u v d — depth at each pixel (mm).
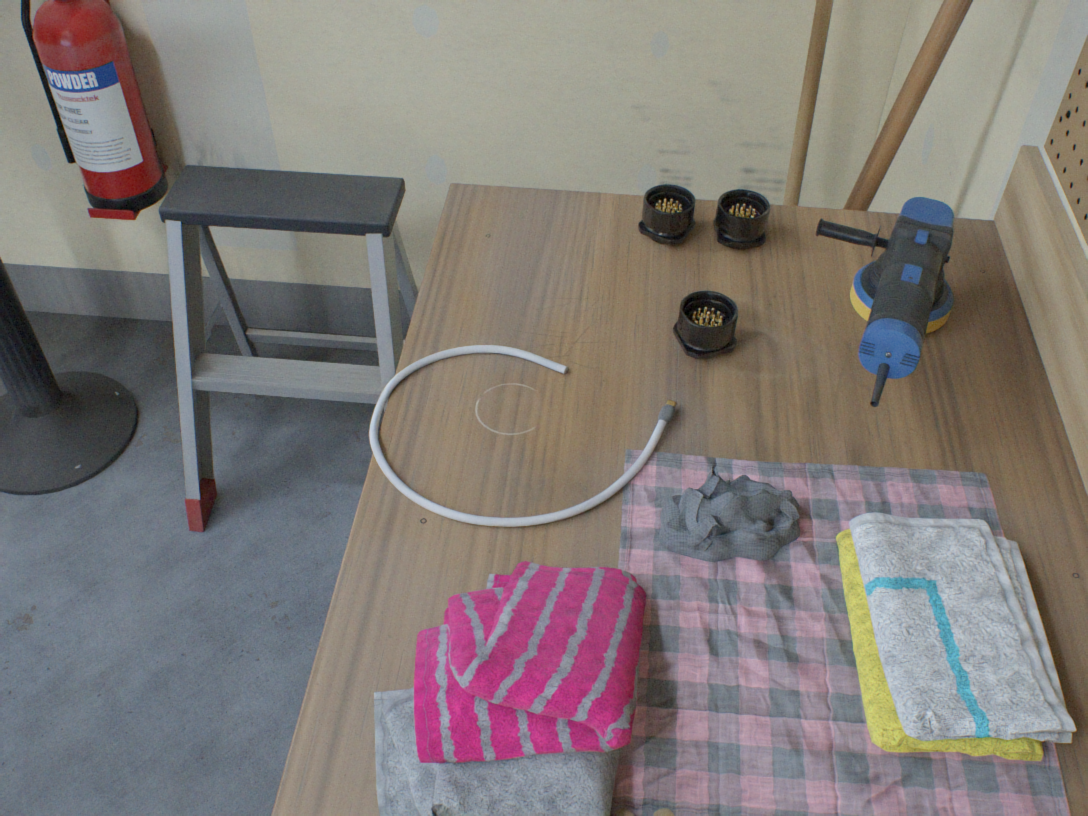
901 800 708
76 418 2085
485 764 691
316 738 739
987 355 1025
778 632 800
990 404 978
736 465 919
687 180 1968
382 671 777
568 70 1830
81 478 2030
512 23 1777
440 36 1807
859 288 1061
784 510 858
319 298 2276
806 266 1120
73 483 2025
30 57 1913
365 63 1859
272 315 2326
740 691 765
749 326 1051
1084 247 983
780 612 813
